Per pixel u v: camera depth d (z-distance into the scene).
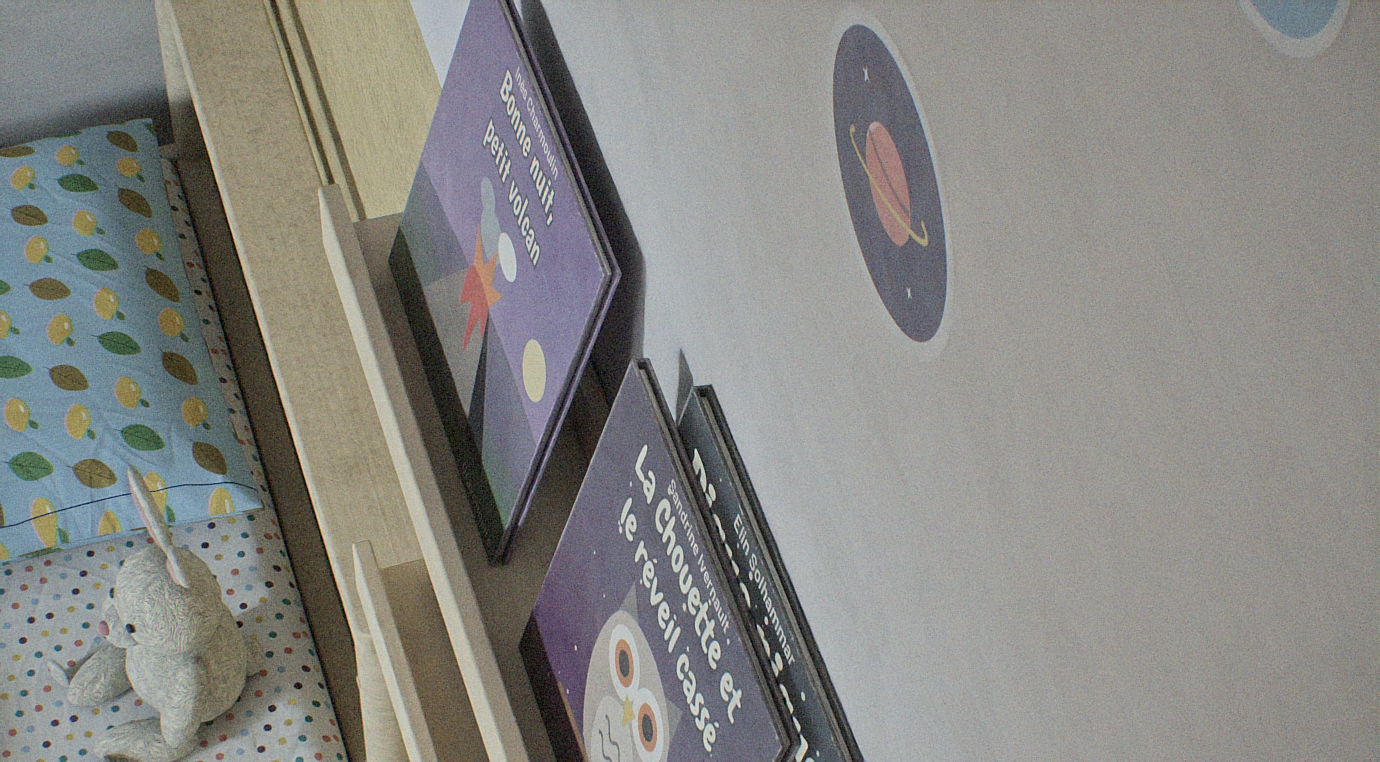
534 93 1.486
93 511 2.461
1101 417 0.876
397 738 2.297
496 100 1.531
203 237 2.789
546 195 1.478
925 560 1.087
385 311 1.679
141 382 2.510
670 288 1.389
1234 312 0.764
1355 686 0.742
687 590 1.350
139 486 2.252
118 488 2.464
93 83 2.819
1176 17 0.755
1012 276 0.924
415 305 1.660
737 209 1.235
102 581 2.493
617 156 1.434
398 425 1.590
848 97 1.045
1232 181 0.746
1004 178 0.910
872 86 1.015
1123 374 0.851
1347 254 0.691
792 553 1.279
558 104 1.543
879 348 1.082
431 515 1.557
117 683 2.414
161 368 2.525
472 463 1.594
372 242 1.708
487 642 1.513
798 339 1.189
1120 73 0.801
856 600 1.194
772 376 1.242
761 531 1.311
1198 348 0.792
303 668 2.456
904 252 1.023
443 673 1.943
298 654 2.464
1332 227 0.696
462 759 1.906
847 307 1.110
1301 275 0.719
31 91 2.803
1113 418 0.867
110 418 2.486
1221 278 0.767
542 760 1.514
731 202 1.242
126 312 2.547
